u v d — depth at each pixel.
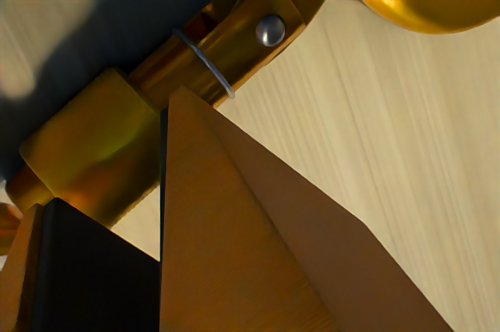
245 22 0.127
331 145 0.151
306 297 0.066
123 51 0.133
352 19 0.145
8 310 0.094
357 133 0.152
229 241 0.075
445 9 0.137
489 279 0.174
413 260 0.166
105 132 0.123
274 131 0.147
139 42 0.134
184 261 0.078
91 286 0.098
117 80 0.125
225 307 0.071
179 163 0.087
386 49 0.149
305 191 0.096
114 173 0.124
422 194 0.161
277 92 0.145
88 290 0.098
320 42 0.144
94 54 0.132
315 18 0.142
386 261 0.097
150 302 0.103
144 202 0.143
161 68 0.127
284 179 0.093
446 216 0.165
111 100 0.124
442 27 0.139
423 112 0.156
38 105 0.132
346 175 0.154
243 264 0.073
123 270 0.103
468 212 0.166
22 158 0.134
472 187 0.165
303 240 0.076
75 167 0.123
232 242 0.075
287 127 0.147
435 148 0.159
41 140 0.125
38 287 0.095
